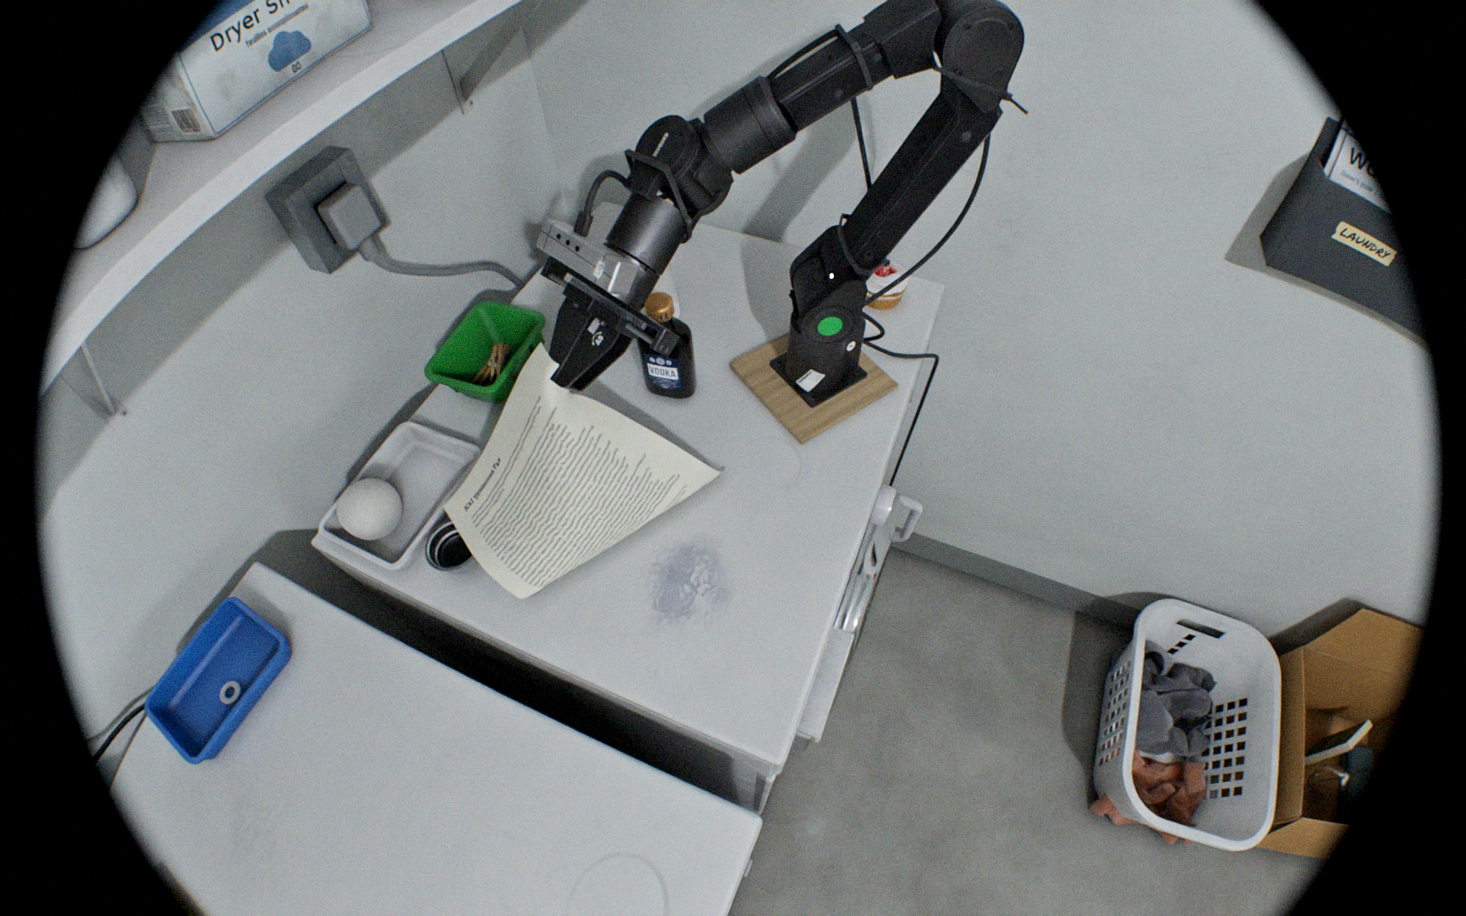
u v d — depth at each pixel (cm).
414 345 88.3
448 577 63.1
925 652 149.2
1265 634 129.2
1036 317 91.9
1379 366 71.5
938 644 150.2
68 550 48.9
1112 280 81.8
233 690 56.0
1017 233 82.4
